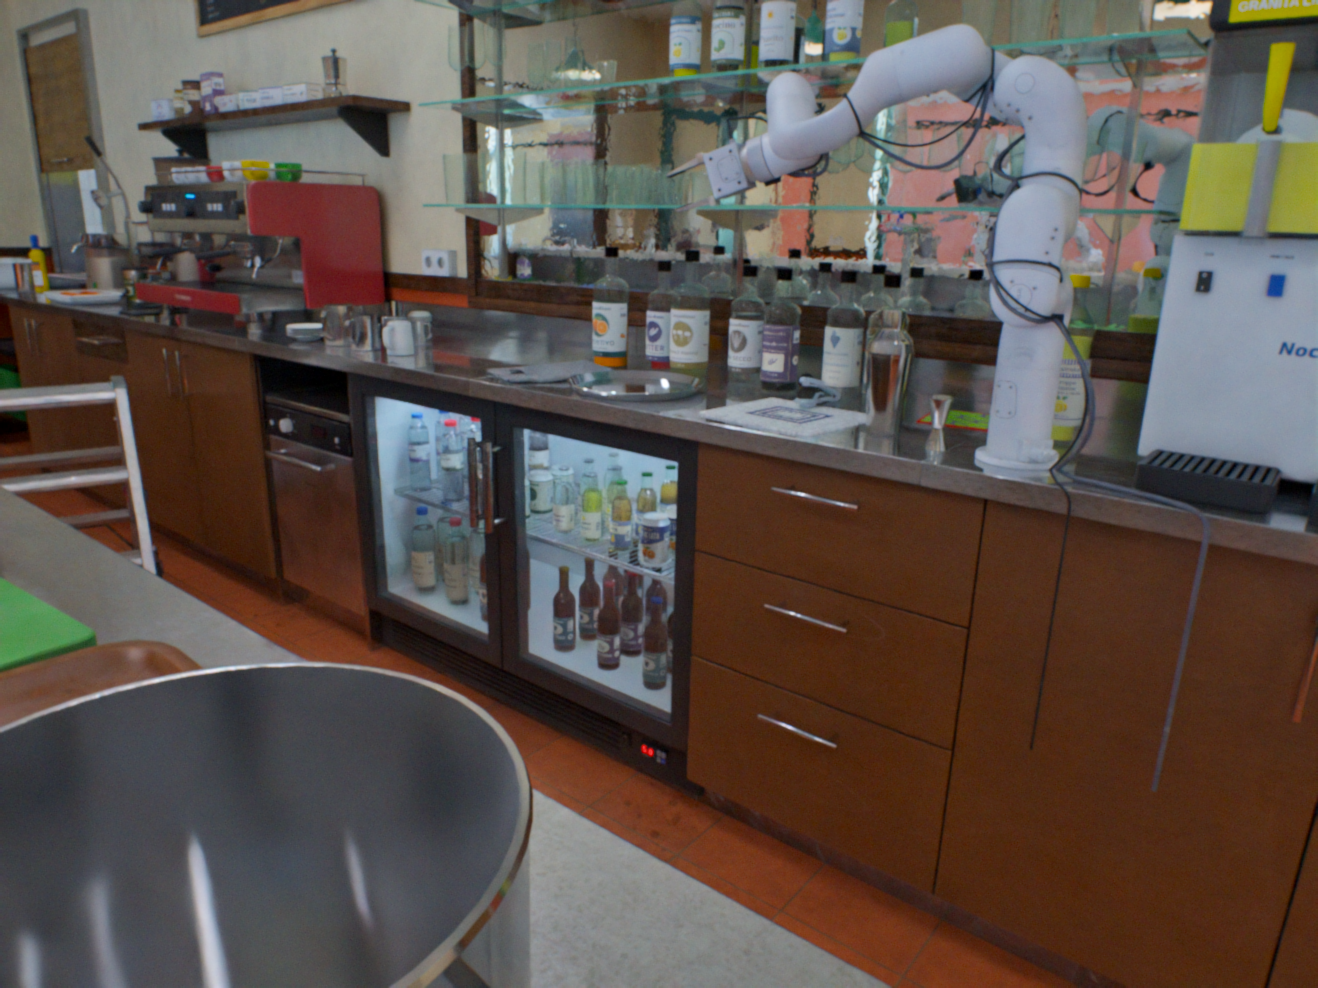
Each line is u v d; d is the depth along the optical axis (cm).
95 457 285.4
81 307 356.8
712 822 197.5
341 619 289.1
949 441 158.3
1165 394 136.2
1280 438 128.0
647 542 203.6
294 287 304.9
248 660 74.9
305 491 277.4
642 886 50.3
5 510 111.1
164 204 308.3
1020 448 140.5
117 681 70.1
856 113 136.5
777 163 151.0
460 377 212.1
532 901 49.0
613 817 198.5
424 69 288.3
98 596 86.7
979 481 138.7
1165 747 127.3
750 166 152.5
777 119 140.7
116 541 358.6
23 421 465.0
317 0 312.2
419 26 285.7
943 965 159.7
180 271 363.5
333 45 315.2
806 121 137.7
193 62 377.0
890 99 137.3
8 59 495.0
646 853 53.0
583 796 205.6
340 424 256.5
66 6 443.5
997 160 140.2
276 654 76.1
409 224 308.9
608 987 43.5
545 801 57.6
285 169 284.1
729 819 198.7
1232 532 118.4
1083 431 168.8
